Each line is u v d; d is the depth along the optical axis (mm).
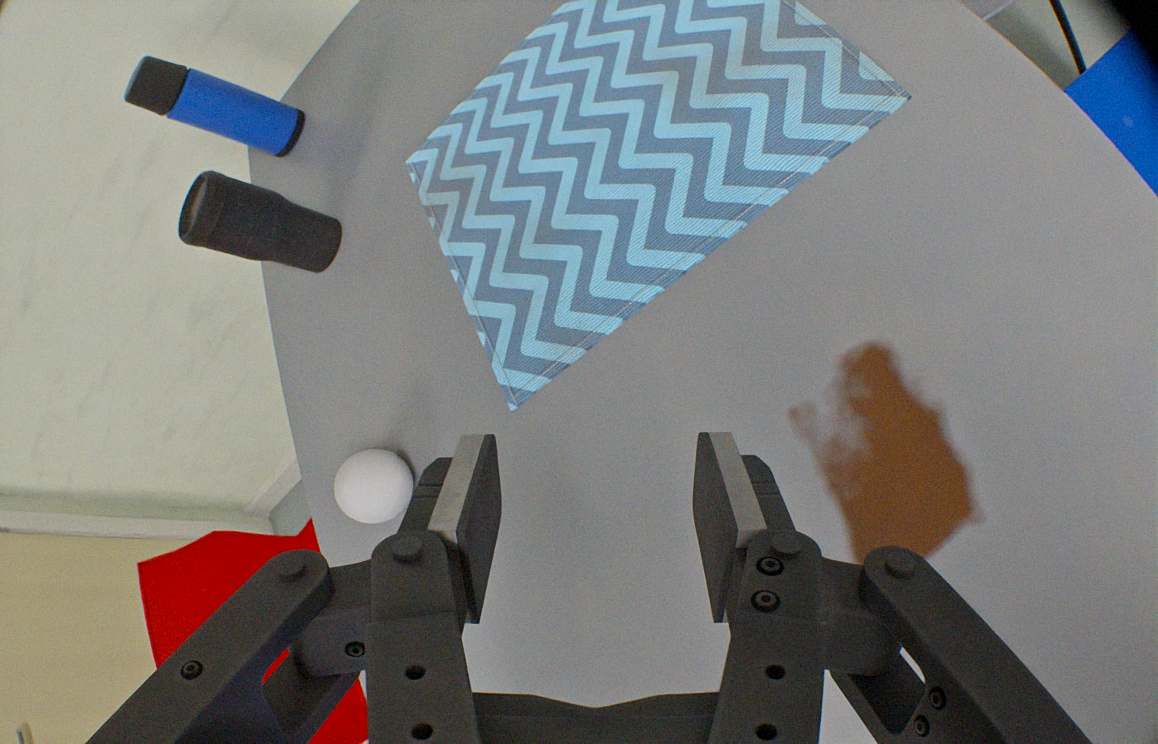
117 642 1466
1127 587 217
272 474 1937
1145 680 198
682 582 390
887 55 320
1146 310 219
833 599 90
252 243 594
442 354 546
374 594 91
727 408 383
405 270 592
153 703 70
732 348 384
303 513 1978
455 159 561
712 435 130
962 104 289
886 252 324
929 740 71
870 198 331
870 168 331
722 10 396
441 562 97
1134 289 223
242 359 1410
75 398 1240
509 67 532
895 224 321
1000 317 279
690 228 405
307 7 748
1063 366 254
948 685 68
